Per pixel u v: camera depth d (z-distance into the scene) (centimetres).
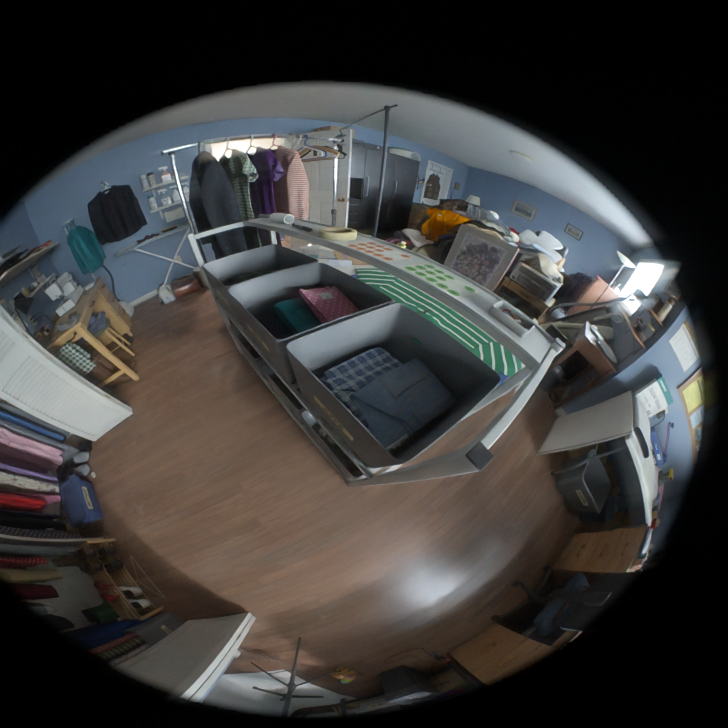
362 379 61.7
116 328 150.2
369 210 200.5
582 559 39.1
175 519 93.9
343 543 90.8
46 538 37.0
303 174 56.7
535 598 40.9
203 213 79.3
